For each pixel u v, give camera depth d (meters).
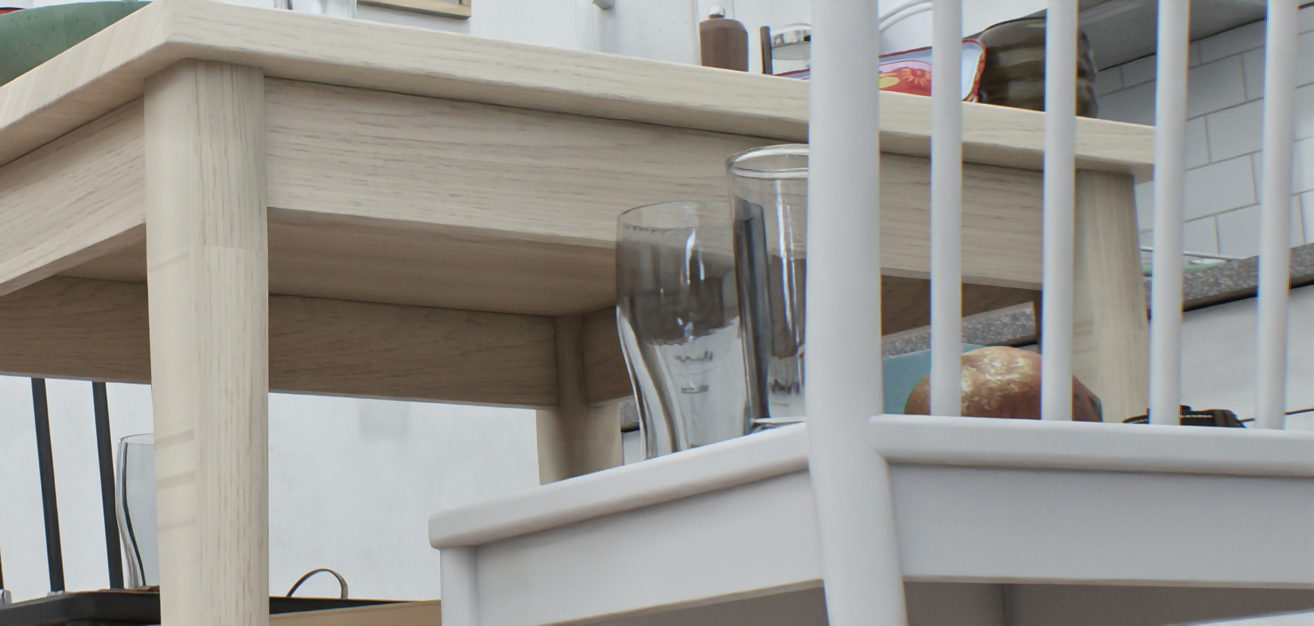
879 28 2.176
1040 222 1.990
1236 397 3.407
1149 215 4.327
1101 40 4.272
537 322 2.512
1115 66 4.412
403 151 1.746
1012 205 1.981
